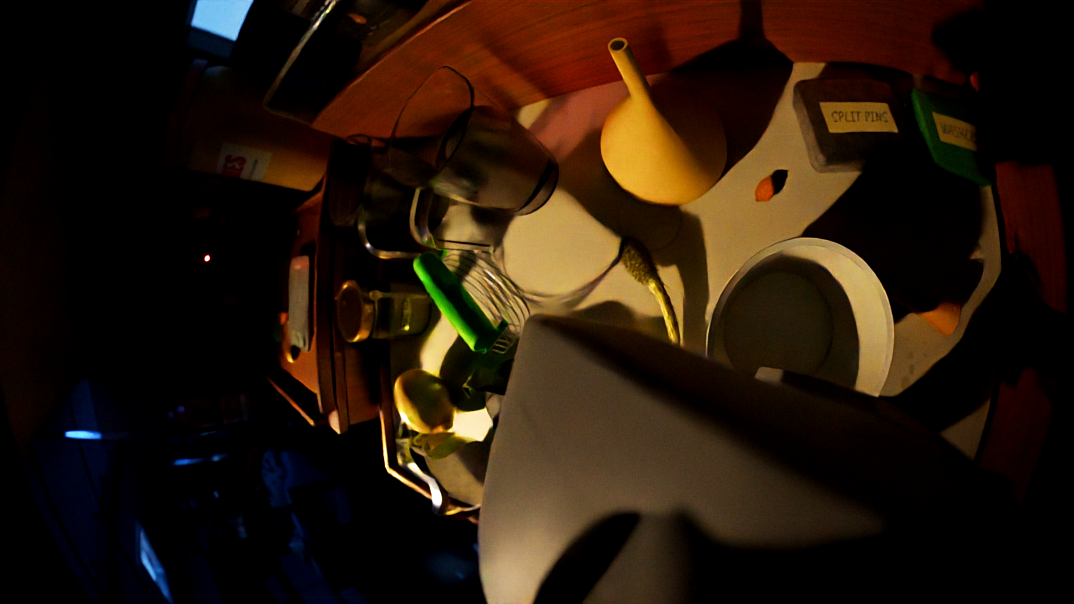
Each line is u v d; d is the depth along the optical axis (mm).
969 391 86
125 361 400
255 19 276
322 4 221
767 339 221
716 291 249
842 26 118
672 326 256
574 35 229
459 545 1608
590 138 314
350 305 362
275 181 433
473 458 342
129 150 263
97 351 309
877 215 164
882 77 135
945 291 118
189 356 603
